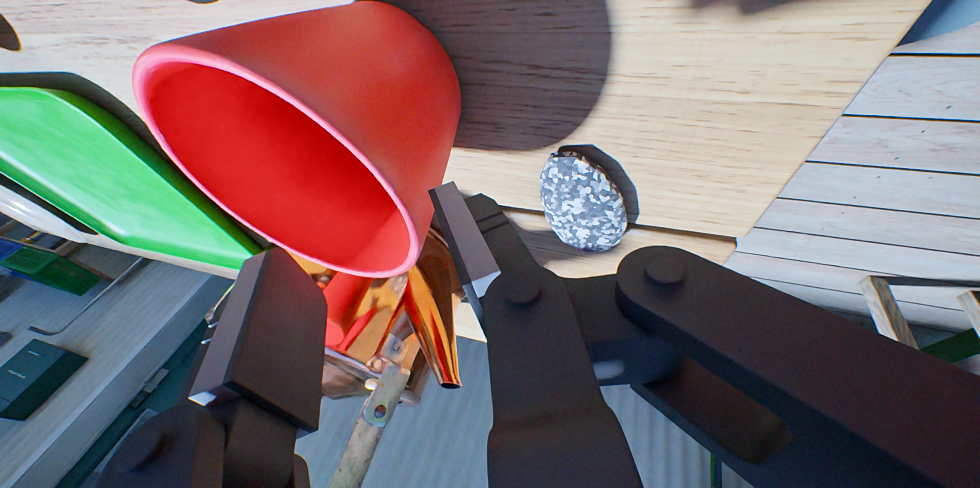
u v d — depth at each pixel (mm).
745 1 117
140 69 96
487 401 1789
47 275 2214
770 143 152
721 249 210
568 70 152
